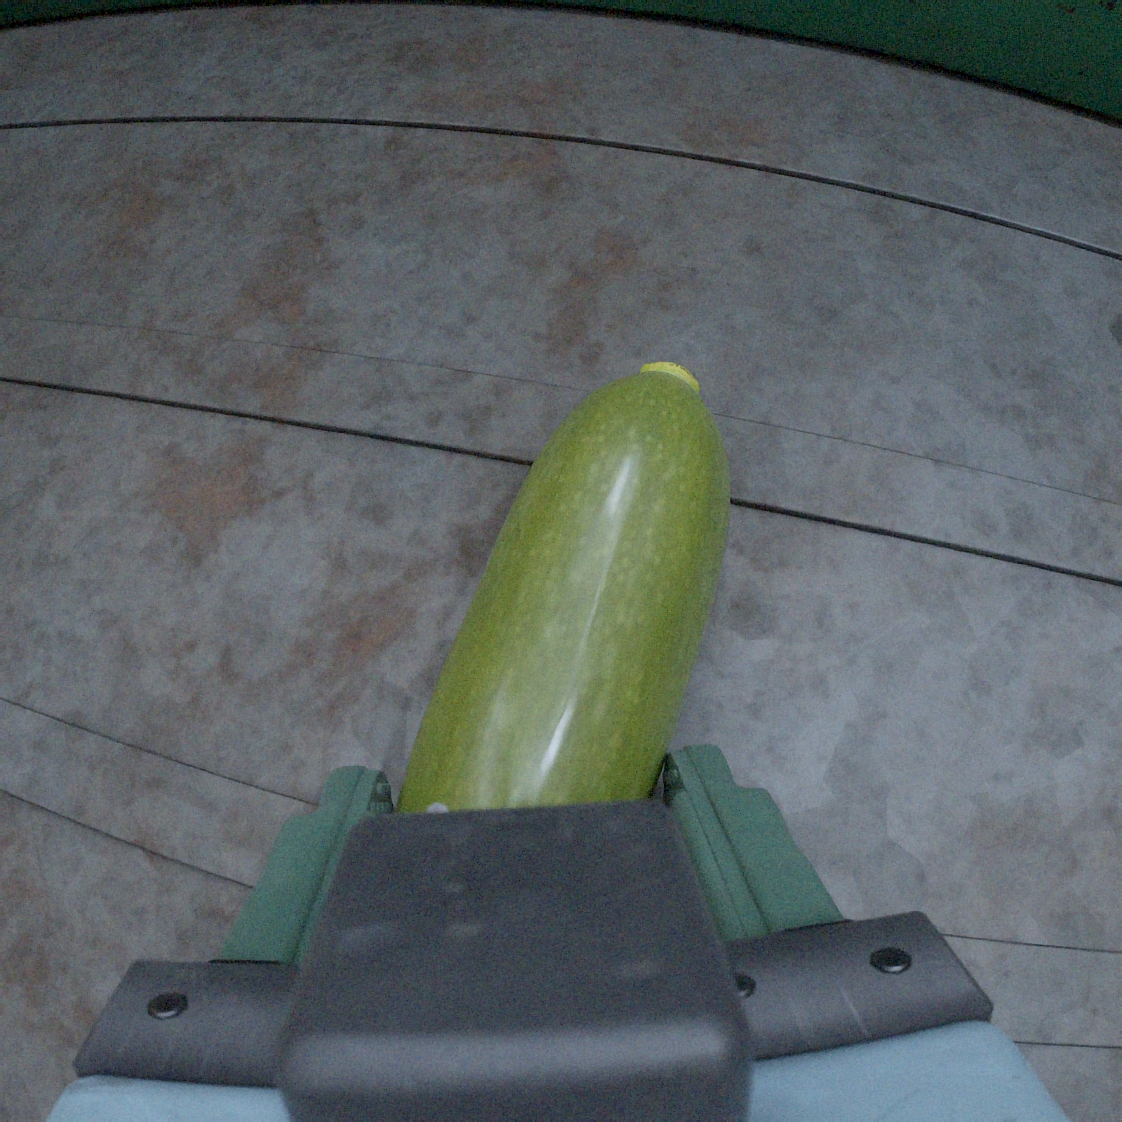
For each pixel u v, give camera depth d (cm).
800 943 9.0
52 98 30.0
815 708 20.7
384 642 21.6
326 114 28.1
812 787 20.0
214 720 20.9
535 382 23.7
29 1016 18.1
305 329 25.0
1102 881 18.8
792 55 29.1
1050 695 20.6
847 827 19.7
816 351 24.3
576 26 29.9
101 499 23.3
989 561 21.9
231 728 20.9
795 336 24.4
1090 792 19.6
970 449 23.1
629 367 24.2
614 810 7.9
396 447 23.5
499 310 25.0
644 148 27.1
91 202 27.7
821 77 28.6
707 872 12.6
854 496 22.3
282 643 21.6
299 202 27.0
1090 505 22.1
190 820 19.8
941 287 25.1
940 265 25.4
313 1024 5.0
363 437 23.6
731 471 22.6
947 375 23.9
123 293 26.0
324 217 26.7
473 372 23.9
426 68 29.2
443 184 26.9
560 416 23.3
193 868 19.6
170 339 24.8
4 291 26.5
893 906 19.0
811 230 25.9
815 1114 6.4
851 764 20.2
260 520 22.9
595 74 28.8
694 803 14.7
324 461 23.4
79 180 28.3
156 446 23.8
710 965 5.6
